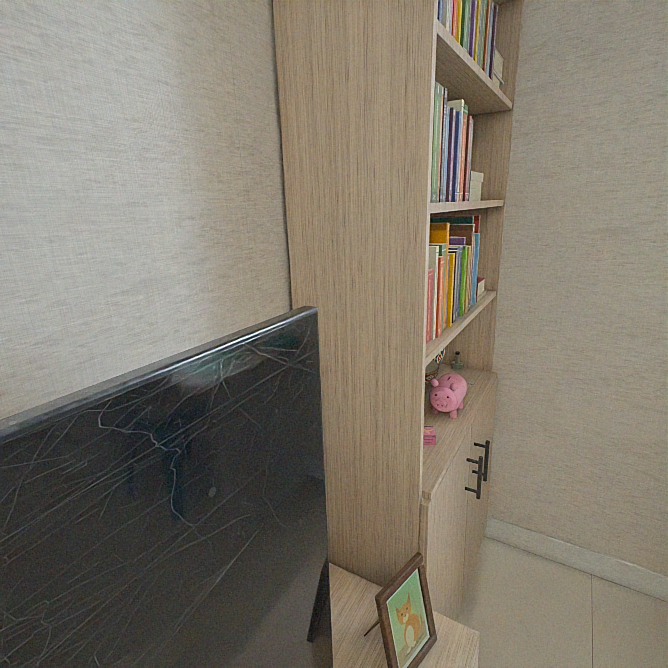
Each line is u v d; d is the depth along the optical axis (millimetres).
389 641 752
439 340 959
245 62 766
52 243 525
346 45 741
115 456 336
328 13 743
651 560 1501
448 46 758
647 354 1347
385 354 859
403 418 877
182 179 677
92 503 324
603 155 1275
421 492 919
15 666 293
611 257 1328
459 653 831
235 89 753
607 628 1414
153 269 650
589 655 1335
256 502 501
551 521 1644
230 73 739
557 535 1647
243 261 818
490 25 1072
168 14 627
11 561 282
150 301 651
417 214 753
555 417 1536
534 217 1405
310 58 780
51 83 507
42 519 295
